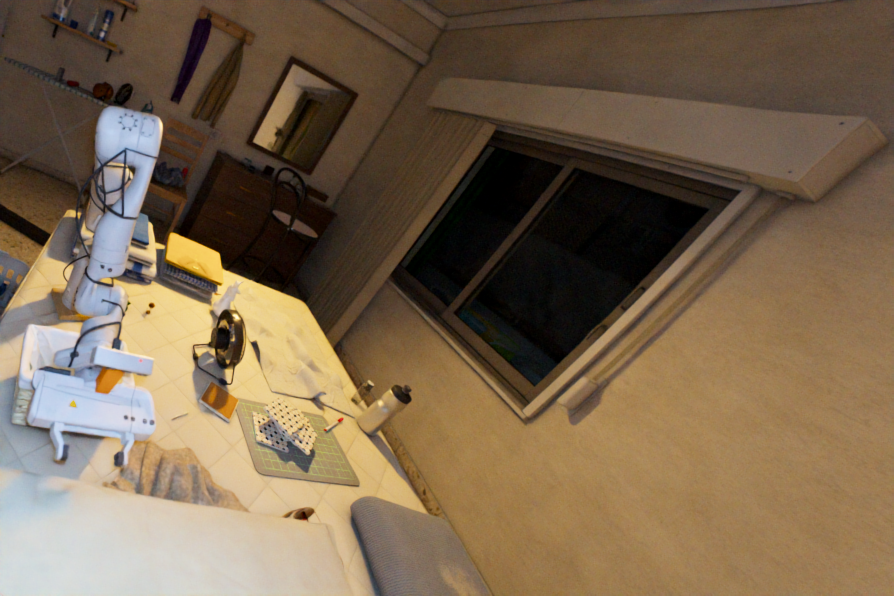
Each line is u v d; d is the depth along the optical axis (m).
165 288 1.504
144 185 0.650
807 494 0.876
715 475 1.042
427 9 3.008
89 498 0.460
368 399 2.534
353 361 2.809
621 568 1.163
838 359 0.899
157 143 0.621
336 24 3.081
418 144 2.775
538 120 1.894
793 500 0.892
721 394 1.092
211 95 3.238
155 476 0.781
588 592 1.216
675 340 1.248
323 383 1.395
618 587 1.150
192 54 3.096
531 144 2.120
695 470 1.088
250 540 0.497
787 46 1.160
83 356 0.591
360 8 3.027
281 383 1.282
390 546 0.786
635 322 1.381
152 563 0.414
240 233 3.439
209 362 1.219
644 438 1.239
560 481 1.431
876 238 0.901
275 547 0.502
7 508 0.410
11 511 0.408
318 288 3.331
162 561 0.421
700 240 1.242
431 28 3.096
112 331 0.677
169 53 3.160
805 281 0.993
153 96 3.313
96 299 0.721
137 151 0.611
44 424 0.544
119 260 0.699
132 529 0.442
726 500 1.002
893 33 0.975
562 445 1.472
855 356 0.877
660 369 1.263
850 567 0.795
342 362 2.897
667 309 1.277
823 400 0.901
